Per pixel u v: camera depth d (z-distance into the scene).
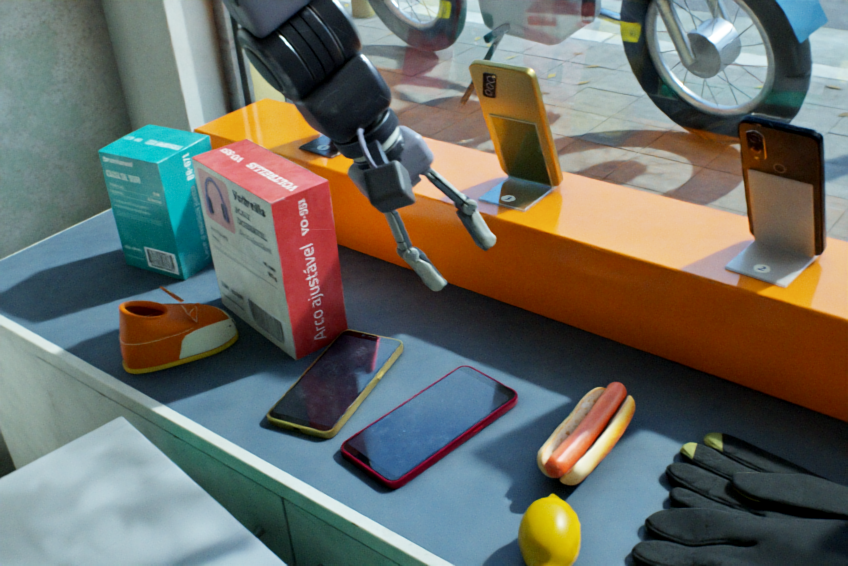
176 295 1.035
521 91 0.970
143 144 1.129
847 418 0.863
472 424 0.881
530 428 0.887
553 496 0.762
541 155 1.037
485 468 0.844
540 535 0.716
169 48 1.366
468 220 0.702
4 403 1.231
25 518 0.781
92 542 0.753
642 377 0.943
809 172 0.827
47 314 1.112
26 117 1.376
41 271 1.202
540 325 1.032
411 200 0.582
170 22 1.347
